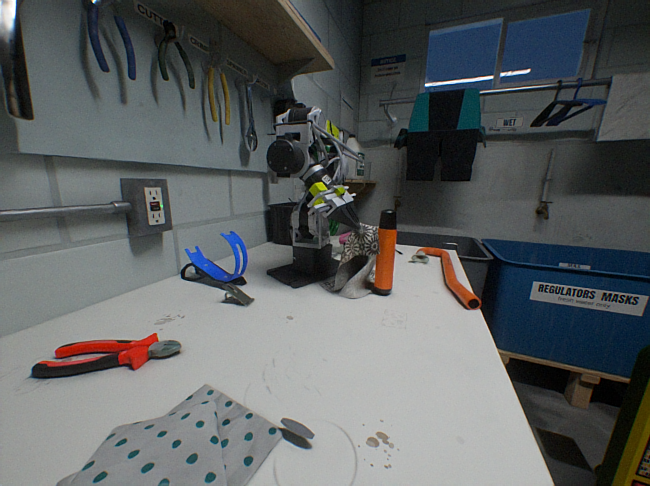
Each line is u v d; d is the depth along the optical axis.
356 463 0.214
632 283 1.119
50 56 0.385
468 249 1.847
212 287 0.562
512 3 1.557
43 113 0.384
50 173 0.410
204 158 0.665
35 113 0.376
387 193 2.060
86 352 0.344
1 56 0.317
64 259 0.436
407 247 0.954
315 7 1.184
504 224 1.801
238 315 0.446
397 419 0.255
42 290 0.414
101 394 0.277
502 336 1.376
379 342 0.378
